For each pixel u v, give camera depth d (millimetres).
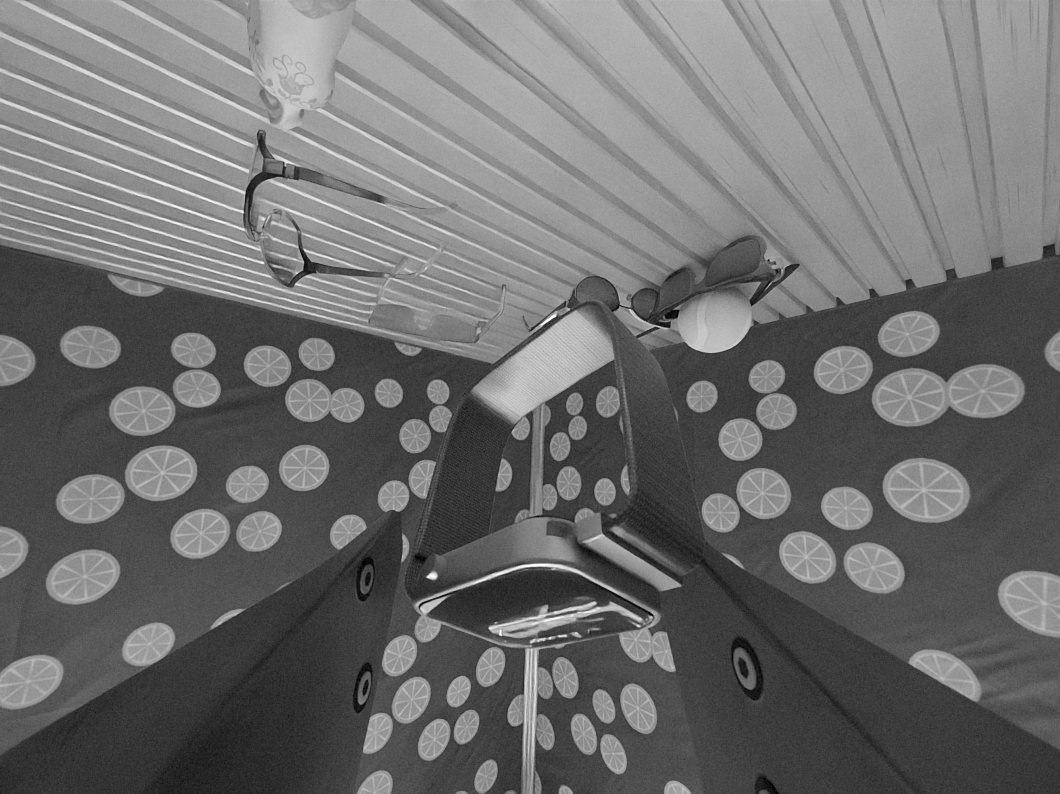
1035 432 392
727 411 611
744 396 595
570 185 322
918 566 440
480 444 145
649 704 648
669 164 297
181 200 358
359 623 81
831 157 301
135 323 510
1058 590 371
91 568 468
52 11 213
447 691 727
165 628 503
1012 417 403
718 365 629
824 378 524
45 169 325
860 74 228
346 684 76
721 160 292
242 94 253
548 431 894
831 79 231
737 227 368
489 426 150
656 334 647
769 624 61
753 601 67
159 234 412
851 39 213
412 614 699
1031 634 379
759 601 67
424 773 688
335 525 635
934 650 424
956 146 273
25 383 449
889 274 440
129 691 50
